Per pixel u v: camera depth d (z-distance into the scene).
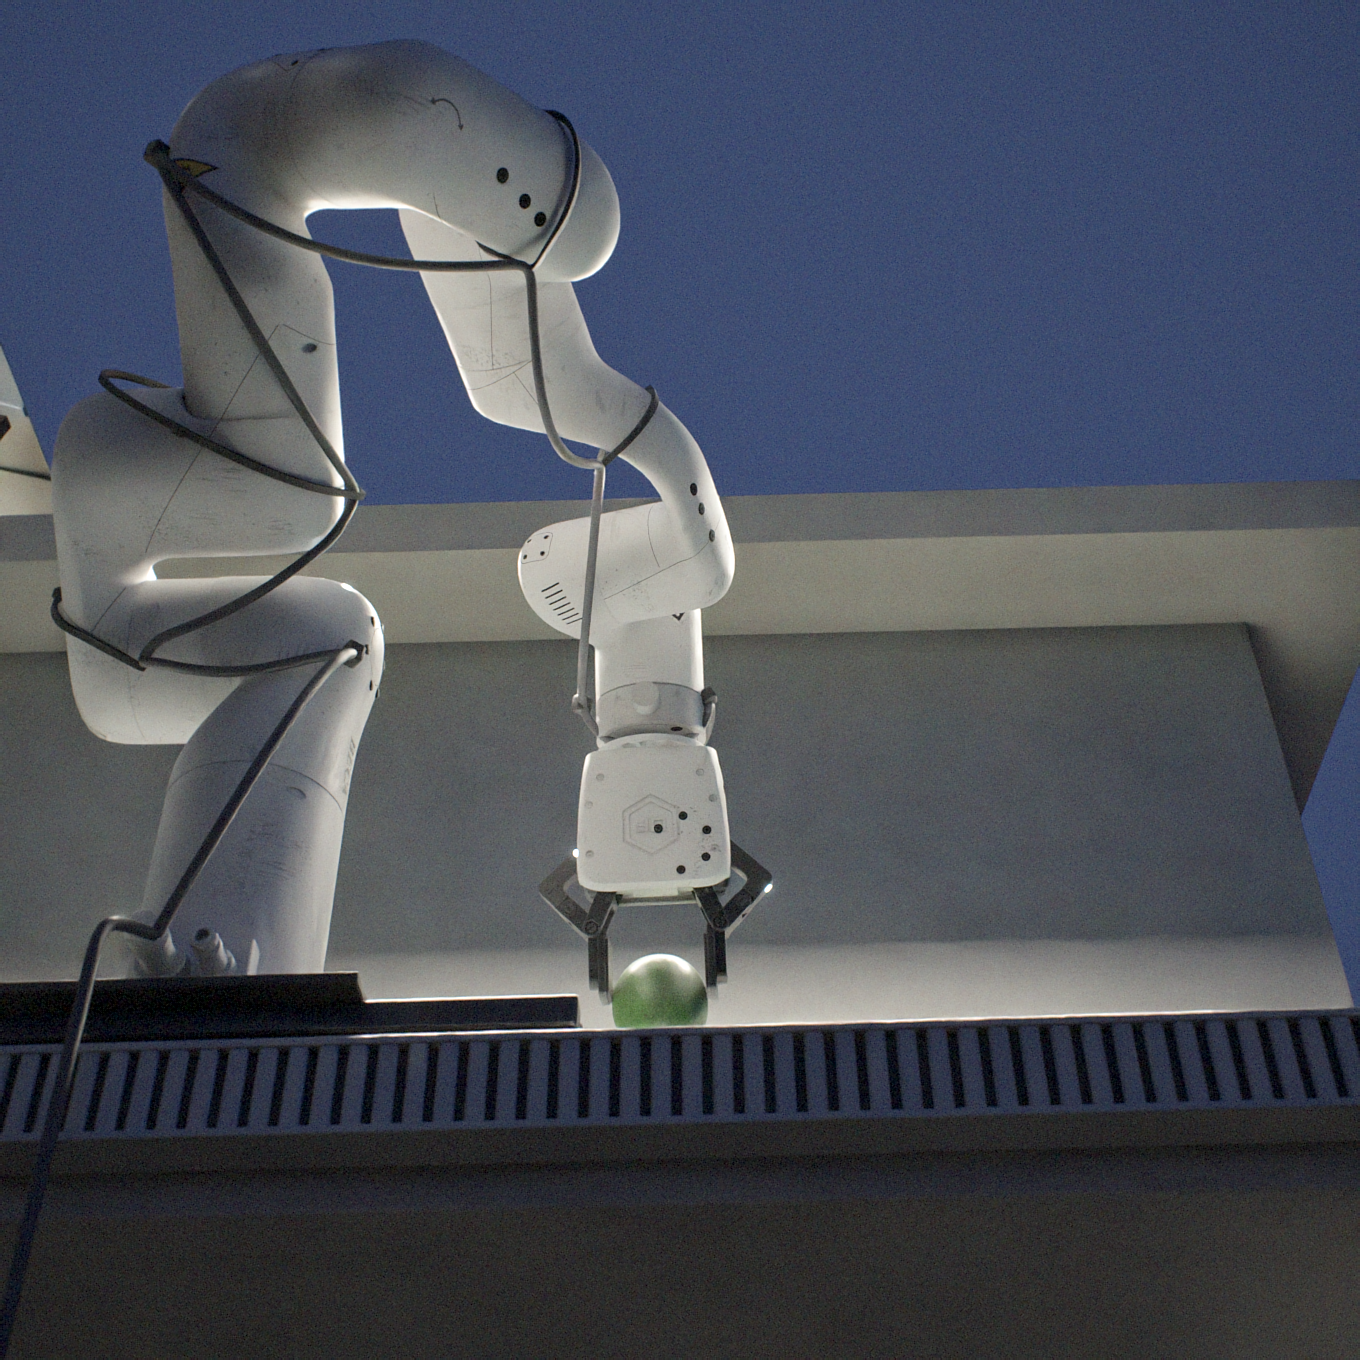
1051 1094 0.729
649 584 1.195
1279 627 2.832
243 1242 0.774
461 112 0.960
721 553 1.198
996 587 2.764
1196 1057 0.733
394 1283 0.903
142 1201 0.760
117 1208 0.758
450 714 2.757
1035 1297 0.917
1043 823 2.588
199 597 1.029
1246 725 2.691
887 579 2.750
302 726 0.976
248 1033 0.813
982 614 2.809
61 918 2.539
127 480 0.988
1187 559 2.719
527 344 1.110
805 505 2.739
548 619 1.229
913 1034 0.747
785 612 2.804
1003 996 2.407
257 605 1.022
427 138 0.947
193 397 0.995
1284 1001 2.388
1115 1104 0.721
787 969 2.445
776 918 2.499
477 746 2.714
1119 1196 0.742
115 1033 0.815
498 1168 0.761
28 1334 0.951
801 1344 0.963
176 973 0.852
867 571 2.737
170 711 1.023
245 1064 0.755
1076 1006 2.394
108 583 1.015
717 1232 0.767
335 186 0.979
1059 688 2.749
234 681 1.012
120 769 2.709
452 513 2.753
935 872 2.539
